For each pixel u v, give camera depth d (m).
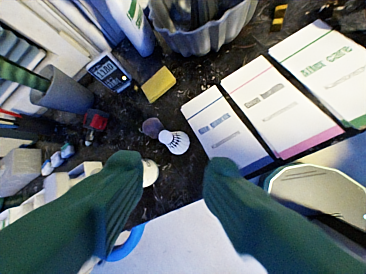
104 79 0.361
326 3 0.233
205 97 0.284
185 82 0.317
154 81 0.336
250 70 0.258
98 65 0.326
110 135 0.381
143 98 0.361
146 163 0.257
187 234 1.165
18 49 0.371
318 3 0.239
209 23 0.210
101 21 0.395
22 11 0.308
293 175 0.768
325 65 0.212
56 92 0.340
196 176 0.258
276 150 0.213
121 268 1.343
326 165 0.908
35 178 0.493
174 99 0.319
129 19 0.292
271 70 0.243
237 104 0.255
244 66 0.266
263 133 0.226
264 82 0.243
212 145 0.256
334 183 0.696
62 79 0.349
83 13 0.371
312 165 0.747
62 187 0.129
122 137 0.361
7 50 0.356
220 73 0.286
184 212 1.216
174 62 0.345
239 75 0.265
